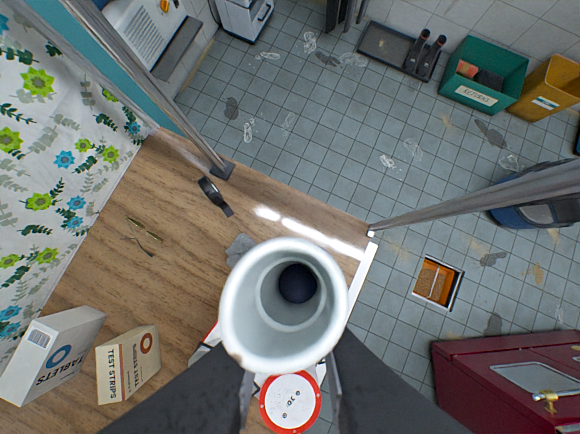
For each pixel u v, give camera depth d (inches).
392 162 61.57
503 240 59.57
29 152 16.78
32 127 16.30
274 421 15.23
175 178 25.89
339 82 64.50
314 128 62.16
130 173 25.78
